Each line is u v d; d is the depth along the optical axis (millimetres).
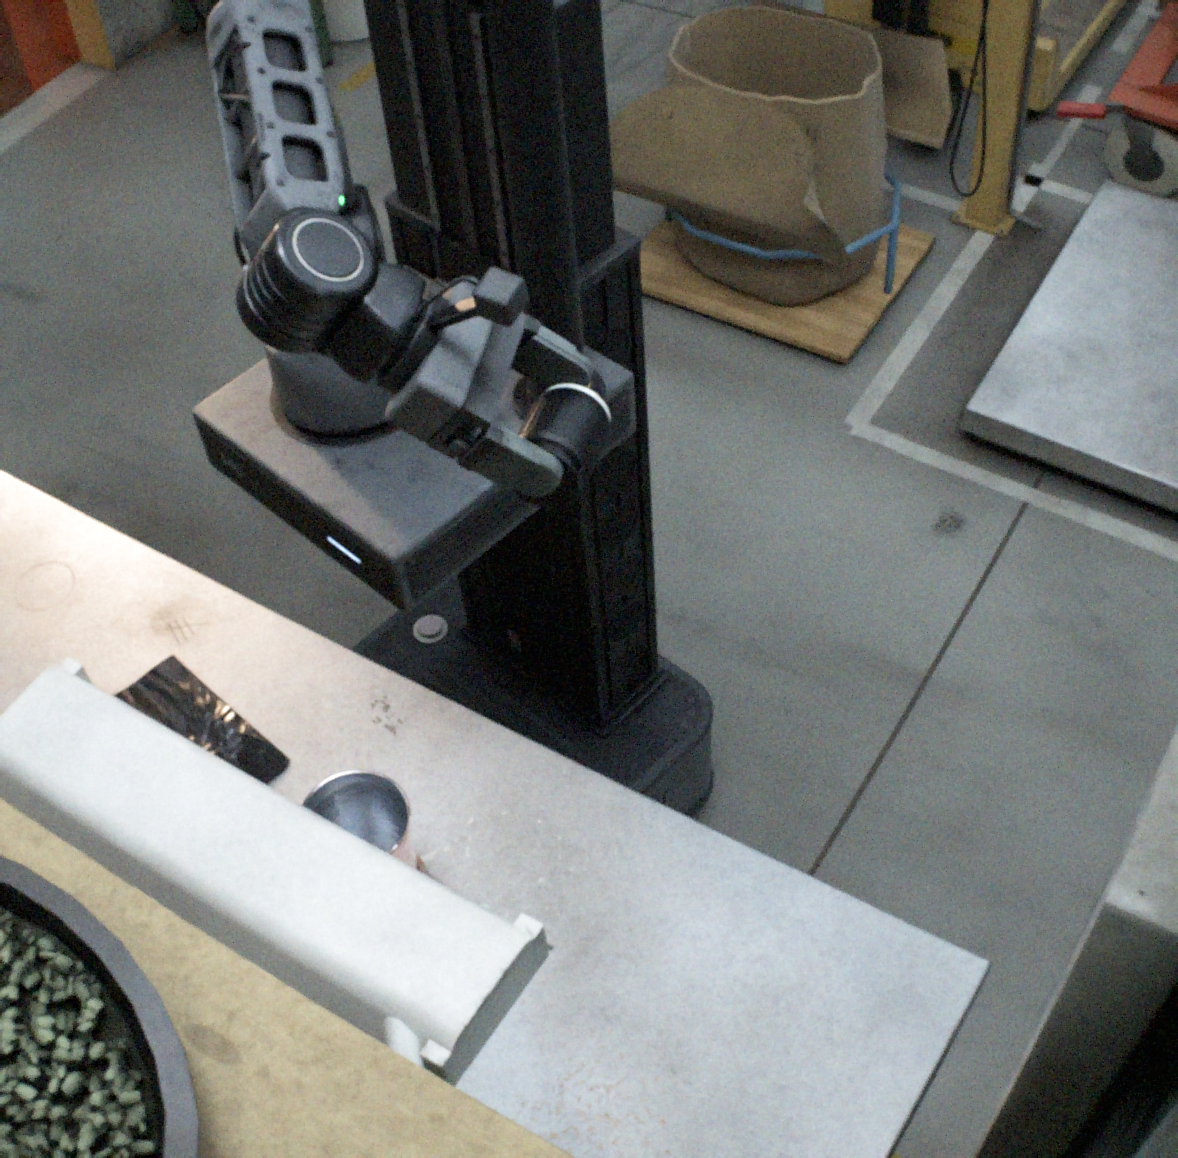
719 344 2807
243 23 965
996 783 2155
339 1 3546
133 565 1402
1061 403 2508
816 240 2517
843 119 2493
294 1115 543
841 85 2719
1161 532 2434
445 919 661
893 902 2047
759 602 2406
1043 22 3344
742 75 2797
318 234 905
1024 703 2240
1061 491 2509
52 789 721
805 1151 1001
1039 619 2339
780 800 2169
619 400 1444
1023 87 2733
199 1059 560
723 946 1109
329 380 1362
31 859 623
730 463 2607
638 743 1951
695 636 2373
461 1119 538
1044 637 2316
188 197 3261
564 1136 1022
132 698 1294
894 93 2776
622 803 1197
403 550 1318
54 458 2751
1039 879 2047
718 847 1164
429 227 1501
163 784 718
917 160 3148
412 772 1231
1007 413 2502
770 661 2330
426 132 1405
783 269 2716
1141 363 2559
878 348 2770
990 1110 1839
